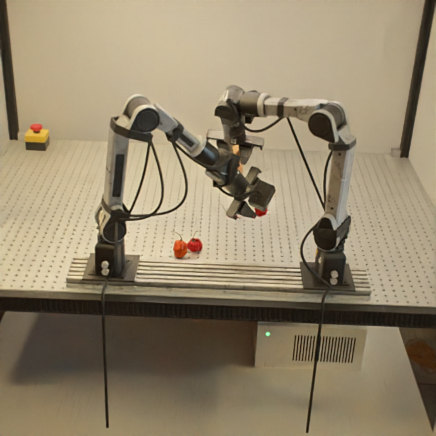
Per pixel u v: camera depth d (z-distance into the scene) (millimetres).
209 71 2642
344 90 2673
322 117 1734
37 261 2024
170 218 2272
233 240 2172
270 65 2631
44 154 2641
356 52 2609
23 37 2590
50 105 2704
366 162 2711
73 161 2602
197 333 2672
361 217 2335
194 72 2644
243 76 2650
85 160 2614
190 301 1897
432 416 2700
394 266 2086
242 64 2630
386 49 2604
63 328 2662
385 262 2103
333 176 1805
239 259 2081
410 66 2632
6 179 2453
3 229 2166
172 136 1807
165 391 2398
